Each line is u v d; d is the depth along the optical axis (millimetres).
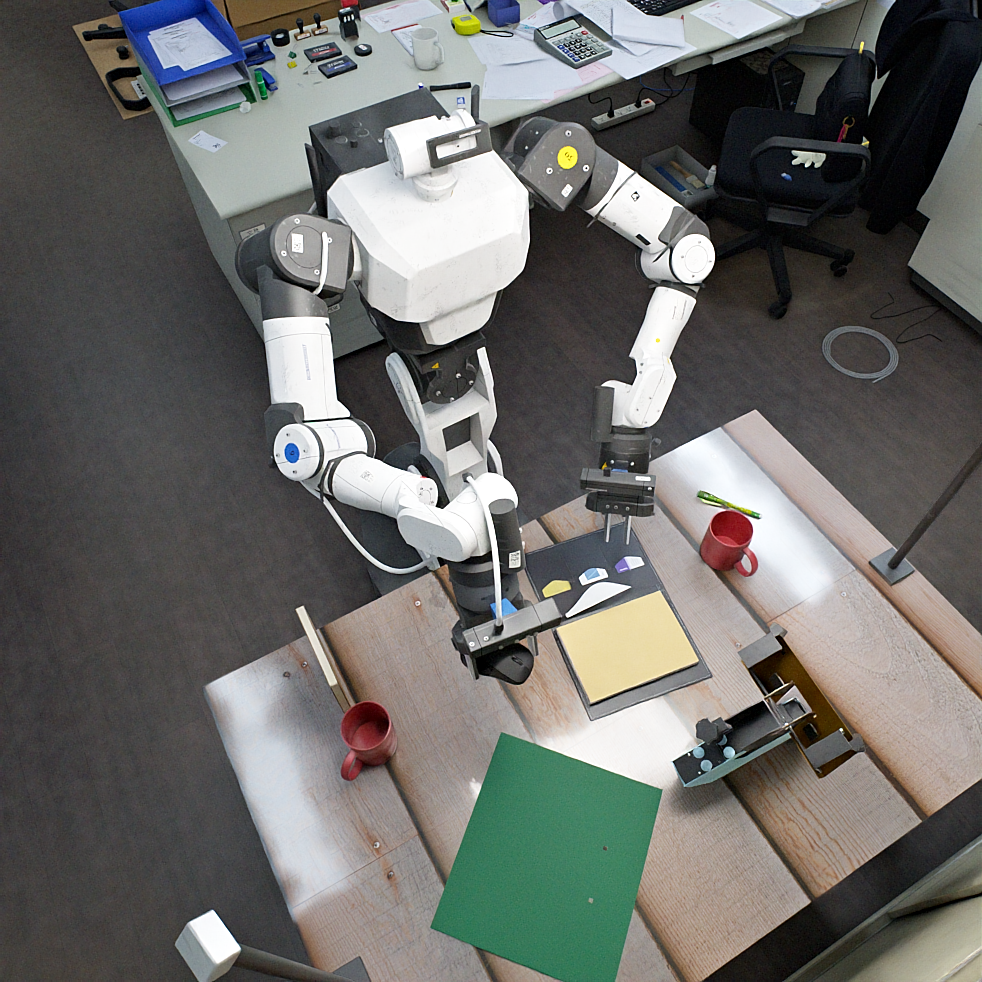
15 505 2558
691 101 3747
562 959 1228
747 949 1833
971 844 1905
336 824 1347
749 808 1348
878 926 1792
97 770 2088
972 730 1412
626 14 2663
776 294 3024
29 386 2840
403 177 1091
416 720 1442
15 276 3165
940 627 1522
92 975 1831
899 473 2559
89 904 1911
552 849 1316
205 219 2817
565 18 2645
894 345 2867
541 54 2603
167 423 2734
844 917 1865
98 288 3116
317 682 1486
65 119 3773
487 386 1581
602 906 1268
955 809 1992
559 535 1650
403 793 1373
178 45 2428
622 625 1507
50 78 3978
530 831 1332
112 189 3464
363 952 1240
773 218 2650
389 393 2792
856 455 2602
